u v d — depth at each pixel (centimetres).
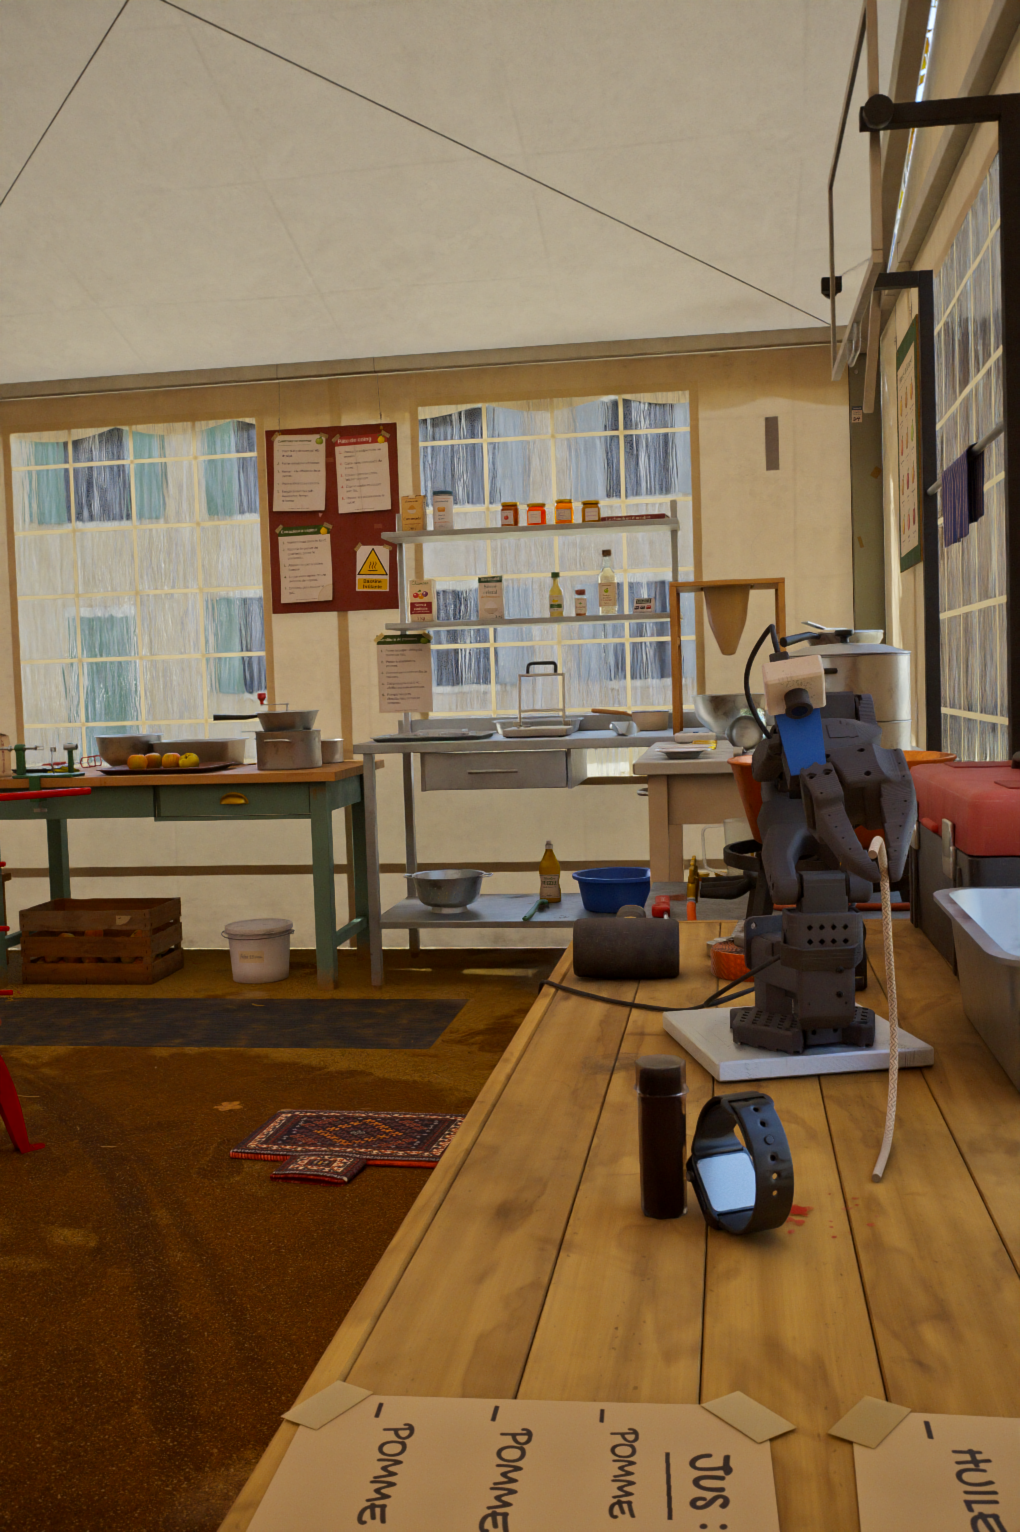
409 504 526.7
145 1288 250.3
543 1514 48.8
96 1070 397.0
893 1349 60.0
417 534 517.4
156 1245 269.7
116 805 500.9
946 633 387.9
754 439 534.6
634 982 134.6
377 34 385.7
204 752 531.9
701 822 330.4
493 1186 81.3
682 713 501.9
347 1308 239.8
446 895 494.9
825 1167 82.5
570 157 433.1
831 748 89.9
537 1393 57.4
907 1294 65.3
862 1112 92.5
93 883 585.2
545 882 515.9
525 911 498.8
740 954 133.2
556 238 473.0
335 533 558.6
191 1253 265.3
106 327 531.4
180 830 578.1
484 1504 49.5
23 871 589.1
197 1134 336.8
